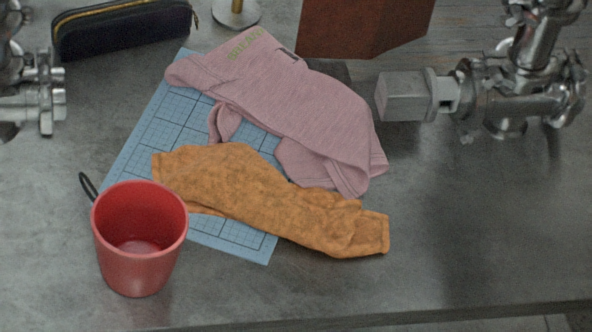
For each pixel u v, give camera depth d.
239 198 1.441
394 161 1.556
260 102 1.568
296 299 1.392
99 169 1.483
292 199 1.438
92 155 1.496
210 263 1.410
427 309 1.408
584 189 1.567
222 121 1.527
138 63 1.614
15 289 1.351
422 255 1.460
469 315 1.449
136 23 1.601
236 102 1.550
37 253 1.388
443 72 1.679
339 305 1.395
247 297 1.385
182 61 1.598
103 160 1.493
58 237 1.407
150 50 1.633
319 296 1.399
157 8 1.604
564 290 1.452
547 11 1.450
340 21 1.618
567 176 1.579
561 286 1.456
